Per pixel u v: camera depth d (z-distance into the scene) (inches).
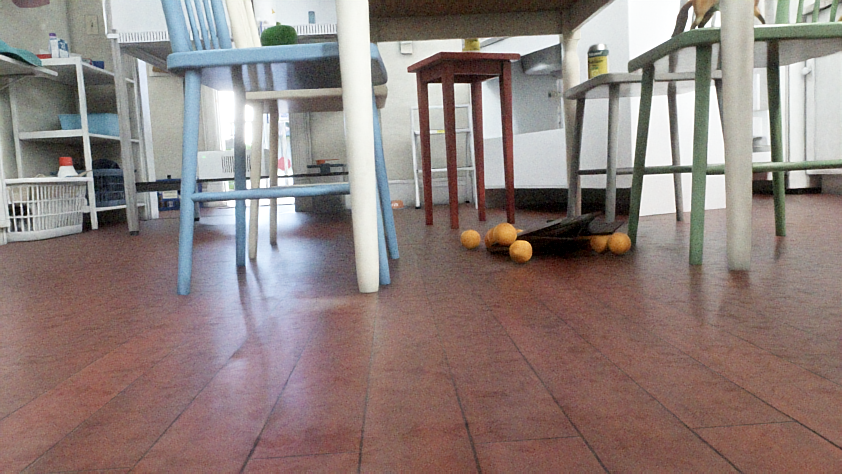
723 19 46.35
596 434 19.91
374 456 19.17
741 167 46.63
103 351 33.32
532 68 134.95
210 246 86.92
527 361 27.80
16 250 96.38
